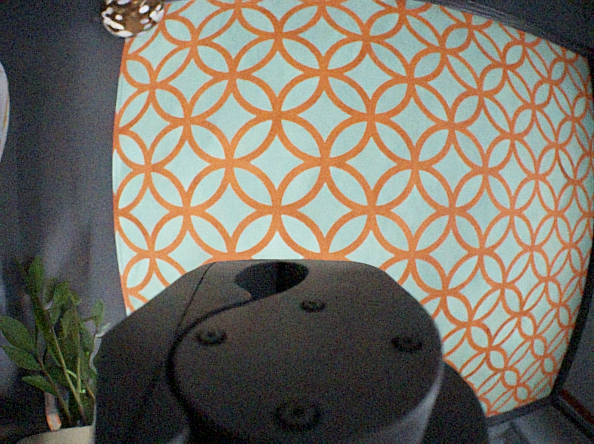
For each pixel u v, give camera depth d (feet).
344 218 1.270
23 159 0.641
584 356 2.543
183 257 1.288
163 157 1.225
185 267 1.295
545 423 2.630
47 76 0.680
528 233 1.290
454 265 1.306
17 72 0.543
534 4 1.434
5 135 0.534
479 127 1.214
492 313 1.349
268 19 1.140
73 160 0.916
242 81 1.184
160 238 1.275
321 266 0.302
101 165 1.125
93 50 0.904
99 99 1.034
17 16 0.478
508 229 1.285
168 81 1.175
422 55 1.167
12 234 0.608
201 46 1.154
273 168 1.239
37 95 0.654
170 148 1.220
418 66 1.175
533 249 1.303
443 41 1.153
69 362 0.672
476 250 1.298
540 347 1.401
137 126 1.202
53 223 0.814
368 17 1.139
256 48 1.162
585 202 1.269
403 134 1.222
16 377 0.538
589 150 1.222
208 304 0.190
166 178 1.239
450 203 1.265
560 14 1.433
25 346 0.521
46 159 0.756
